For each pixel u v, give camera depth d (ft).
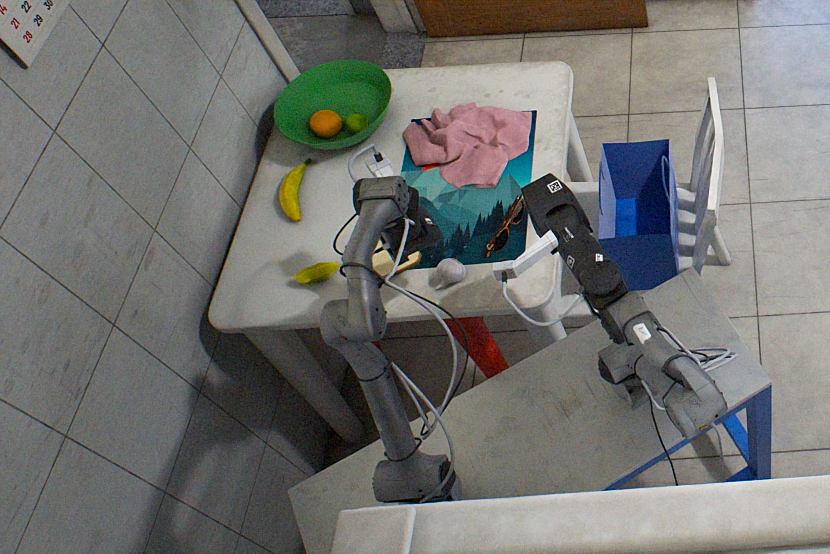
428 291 5.954
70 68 4.884
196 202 5.962
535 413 5.402
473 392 5.484
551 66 7.245
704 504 2.305
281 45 7.137
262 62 6.900
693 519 2.282
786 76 10.341
